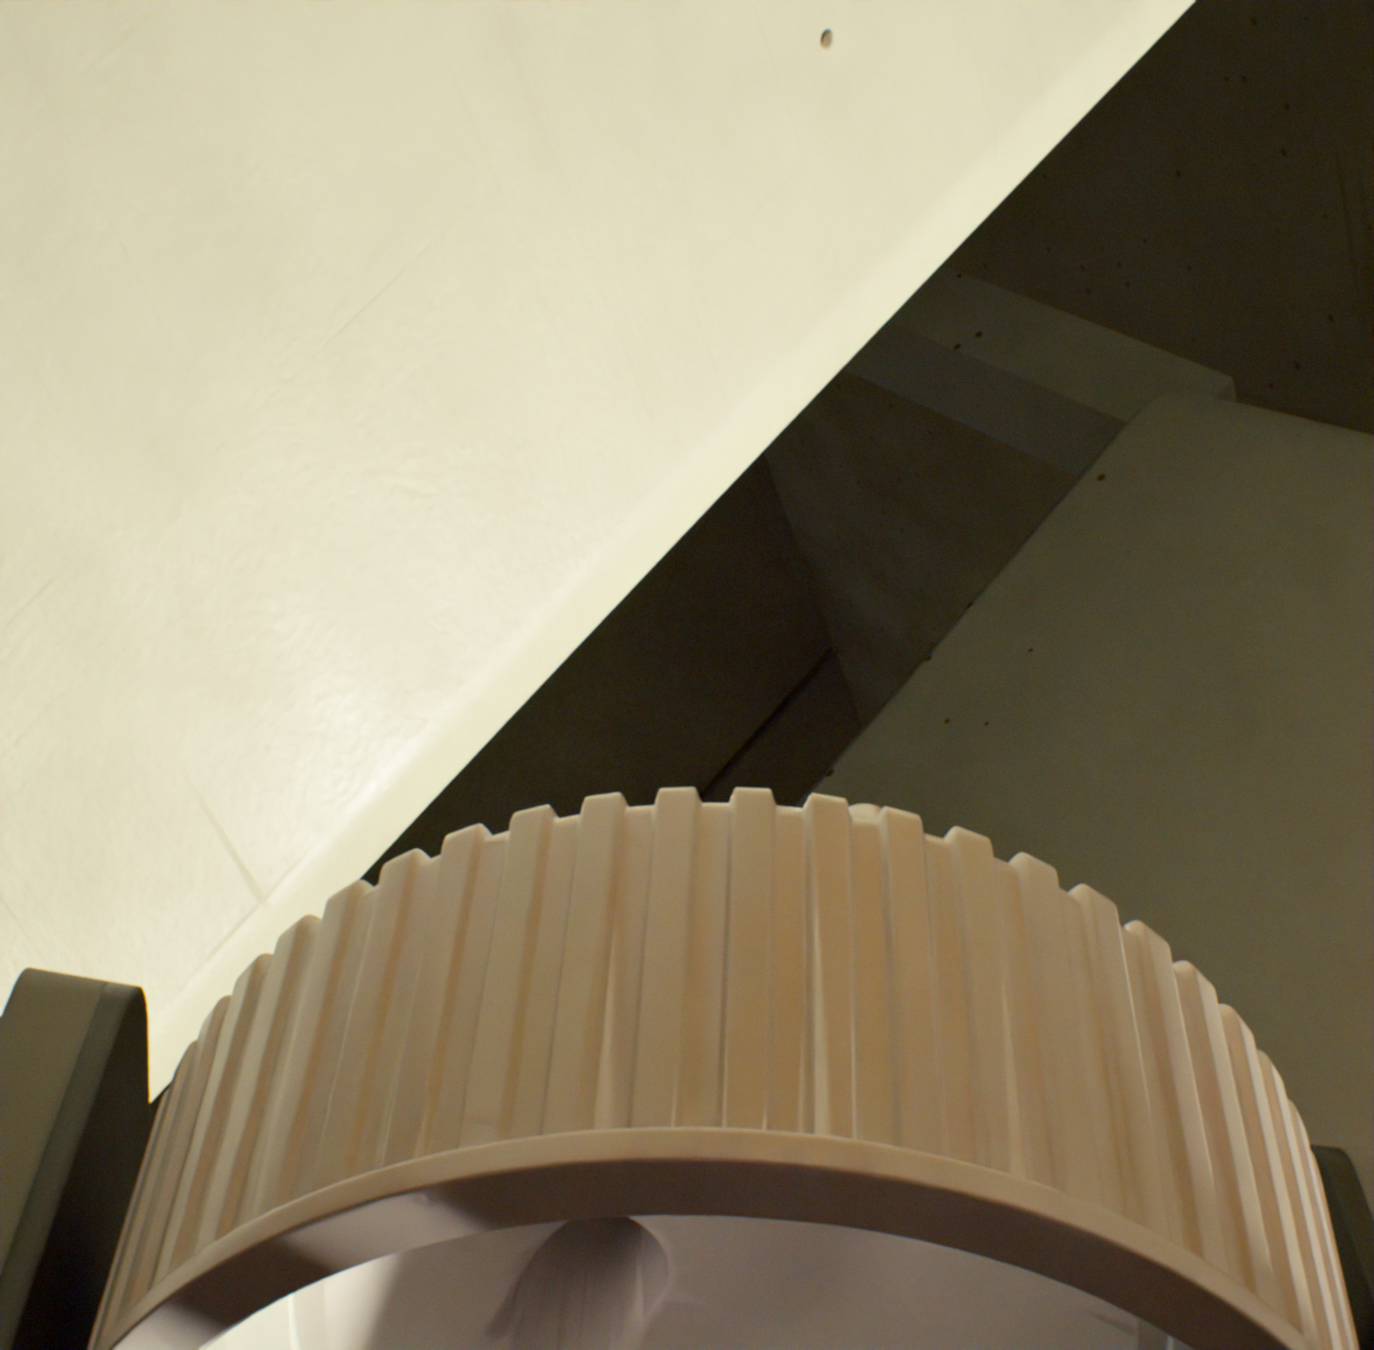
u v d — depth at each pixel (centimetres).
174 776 18.0
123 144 16.0
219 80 16.4
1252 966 41.7
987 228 87.8
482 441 19.2
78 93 15.6
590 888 8.0
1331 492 50.6
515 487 19.6
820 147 21.0
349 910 8.6
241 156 16.8
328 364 17.9
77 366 16.3
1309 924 41.7
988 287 66.2
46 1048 9.7
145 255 16.4
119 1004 10.1
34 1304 8.5
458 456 19.1
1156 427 55.9
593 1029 7.4
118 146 16.0
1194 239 76.5
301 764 18.9
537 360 19.4
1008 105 22.6
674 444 20.8
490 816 115.1
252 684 18.3
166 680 17.7
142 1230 8.3
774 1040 7.3
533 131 18.6
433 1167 7.0
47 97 15.5
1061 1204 6.9
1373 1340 9.7
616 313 19.8
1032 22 22.5
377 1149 7.3
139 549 17.2
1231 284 76.2
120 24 15.7
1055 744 49.1
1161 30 24.5
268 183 17.0
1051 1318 10.5
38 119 15.5
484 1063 7.4
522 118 18.5
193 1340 7.5
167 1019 18.8
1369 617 46.9
